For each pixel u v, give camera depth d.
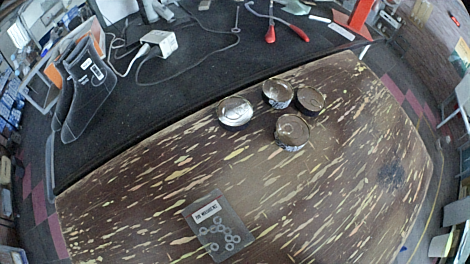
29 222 0.642
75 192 0.274
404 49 2.004
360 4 0.487
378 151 0.325
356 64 0.475
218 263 0.236
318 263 0.225
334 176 0.304
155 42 0.420
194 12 0.639
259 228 0.266
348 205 0.274
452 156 0.999
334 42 0.547
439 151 1.084
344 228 0.253
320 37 0.554
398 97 1.472
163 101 0.398
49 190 0.412
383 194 0.275
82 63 0.271
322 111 0.374
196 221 0.266
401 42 1.985
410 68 1.945
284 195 0.291
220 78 0.429
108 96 0.415
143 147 0.333
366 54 1.834
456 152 1.015
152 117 0.377
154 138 0.342
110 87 0.404
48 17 1.320
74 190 0.276
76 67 0.261
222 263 0.236
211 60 0.463
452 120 1.172
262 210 0.280
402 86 1.596
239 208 0.283
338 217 0.265
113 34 0.603
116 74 0.458
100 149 0.339
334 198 0.283
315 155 0.325
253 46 0.496
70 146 0.340
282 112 0.371
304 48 0.505
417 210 0.232
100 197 0.277
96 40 0.438
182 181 0.303
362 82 0.432
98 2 0.503
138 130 0.363
